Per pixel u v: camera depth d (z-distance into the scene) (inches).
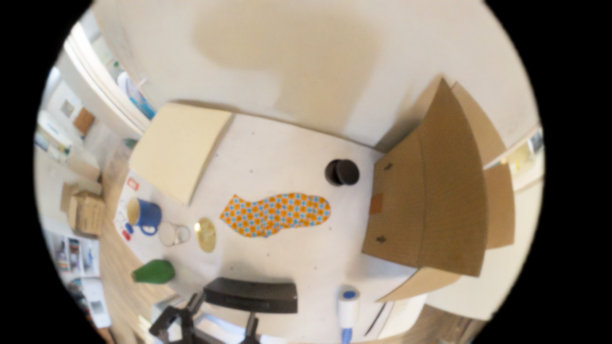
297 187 14.06
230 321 8.25
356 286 10.08
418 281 4.71
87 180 27.09
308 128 17.66
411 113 9.86
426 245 4.60
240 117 17.33
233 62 11.03
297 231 12.47
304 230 12.50
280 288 9.29
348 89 10.77
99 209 31.05
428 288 5.02
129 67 11.00
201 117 15.73
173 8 4.72
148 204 10.66
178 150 13.96
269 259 11.42
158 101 20.26
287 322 8.61
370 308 8.73
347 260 11.27
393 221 8.63
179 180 12.62
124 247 29.98
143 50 8.57
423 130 7.05
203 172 14.19
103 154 48.23
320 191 13.91
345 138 17.04
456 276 4.37
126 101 30.97
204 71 12.49
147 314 17.79
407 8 2.92
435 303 15.57
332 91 11.58
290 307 7.11
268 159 15.15
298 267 11.14
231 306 6.90
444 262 2.69
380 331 6.78
